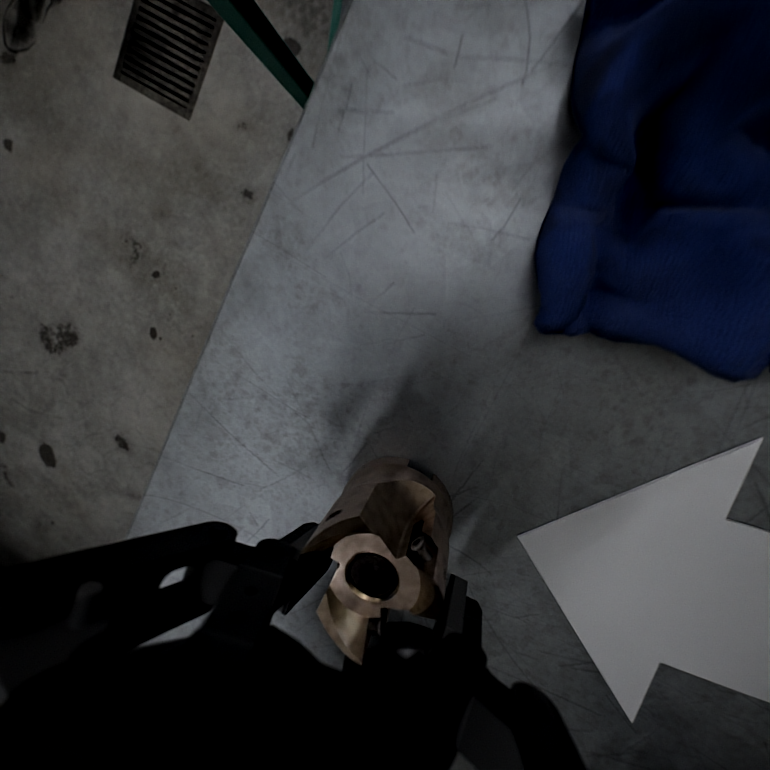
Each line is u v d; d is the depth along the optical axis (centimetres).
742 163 9.5
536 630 16.5
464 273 14.7
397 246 15.1
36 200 127.7
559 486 15.2
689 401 13.7
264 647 8.2
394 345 15.8
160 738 5.6
